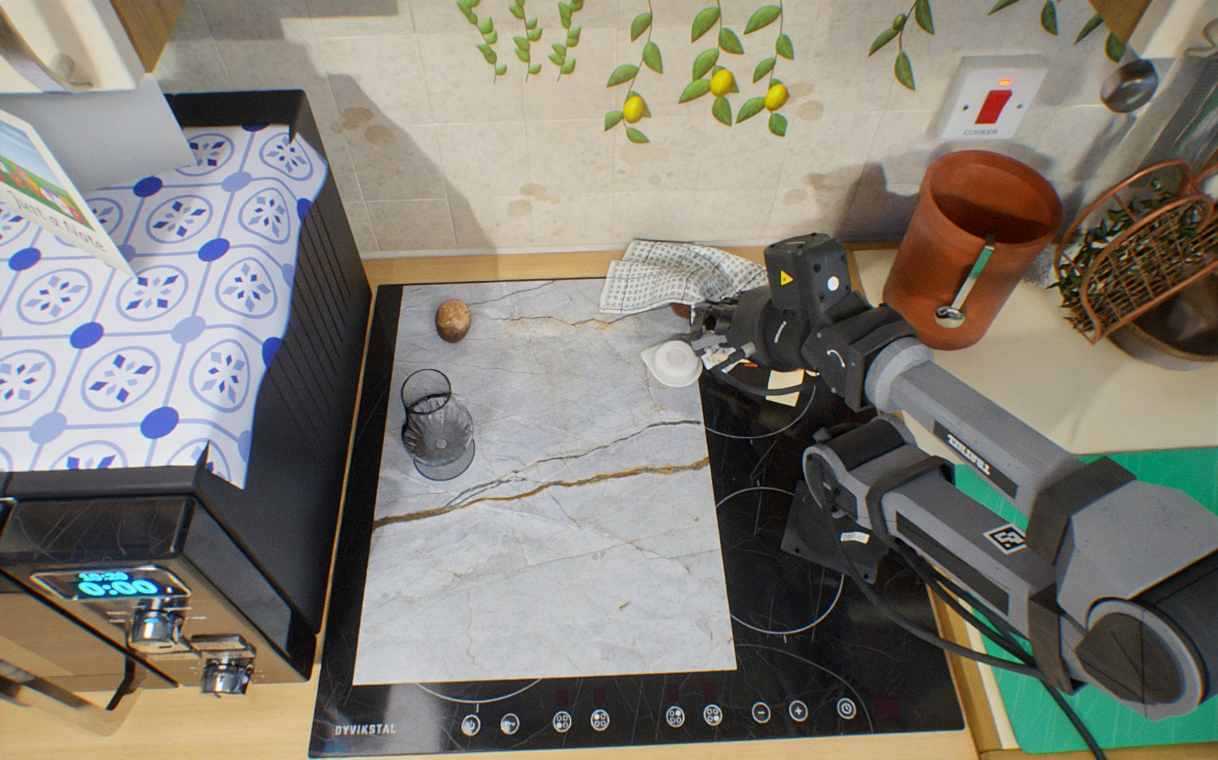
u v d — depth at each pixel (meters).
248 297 0.570
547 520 0.781
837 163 0.903
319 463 0.720
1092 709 0.657
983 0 0.750
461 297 0.946
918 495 0.588
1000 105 0.811
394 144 0.862
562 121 0.846
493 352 0.899
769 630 0.718
